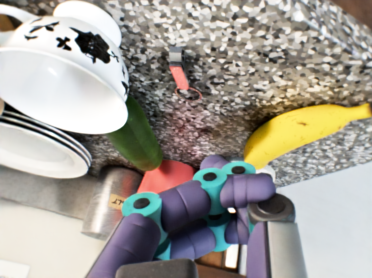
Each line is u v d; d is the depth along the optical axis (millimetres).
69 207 580
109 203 504
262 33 239
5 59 233
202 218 136
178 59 265
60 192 581
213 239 131
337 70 259
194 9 231
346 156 379
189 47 266
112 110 265
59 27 204
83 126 274
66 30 205
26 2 253
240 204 124
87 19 242
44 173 548
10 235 532
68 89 280
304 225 913
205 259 716
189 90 318
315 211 953
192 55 273
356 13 307
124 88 233
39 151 489
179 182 457
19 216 547
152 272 55
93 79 280
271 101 311
